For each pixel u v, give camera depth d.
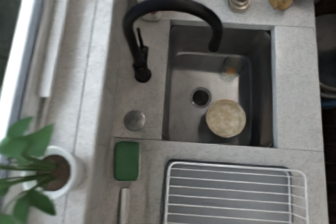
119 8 0.709
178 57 0.993
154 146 0.705
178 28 0.839
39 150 0.318
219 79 0.971
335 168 1.572
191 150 0.701
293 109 0.726
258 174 0.663
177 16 0.796
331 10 1.821
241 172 0.685
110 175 0.688
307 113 0.723
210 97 0.954
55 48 0.480
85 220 0.452
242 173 0.664
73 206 0.453
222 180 0.661
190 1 0.404
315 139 0.706
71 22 0.536
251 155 0.697
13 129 0.293
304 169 0.688
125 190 0.659
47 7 0.481
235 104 0.896
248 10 0.799
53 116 0.490
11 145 0.280
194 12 0.412
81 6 0.544
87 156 0.472
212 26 0.449
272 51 0.791
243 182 0.659
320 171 0.687
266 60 0.840
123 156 0.670
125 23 0.462
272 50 0.791
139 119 0.714
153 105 0.731
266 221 0.657
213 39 0.500
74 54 0.519
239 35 0.861
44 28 0.476
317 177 0.683
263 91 0.845
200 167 0.689
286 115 0.722
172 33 0.844
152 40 0.778
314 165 0.690
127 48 0.772
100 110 0.498
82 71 0.511
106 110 0.644
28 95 0.439
